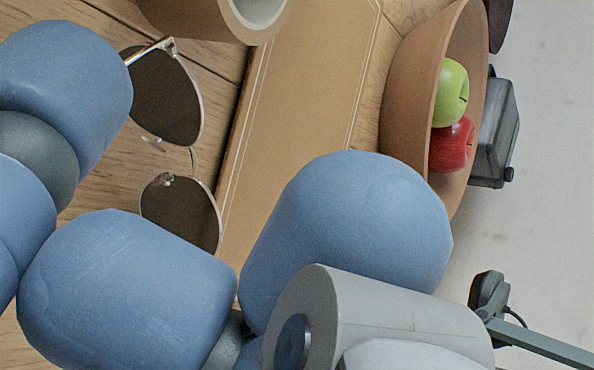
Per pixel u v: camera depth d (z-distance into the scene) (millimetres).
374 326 79
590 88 1063
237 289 104
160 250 104
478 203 1103
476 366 79
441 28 701
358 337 77
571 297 1038
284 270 94
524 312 1059
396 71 731
